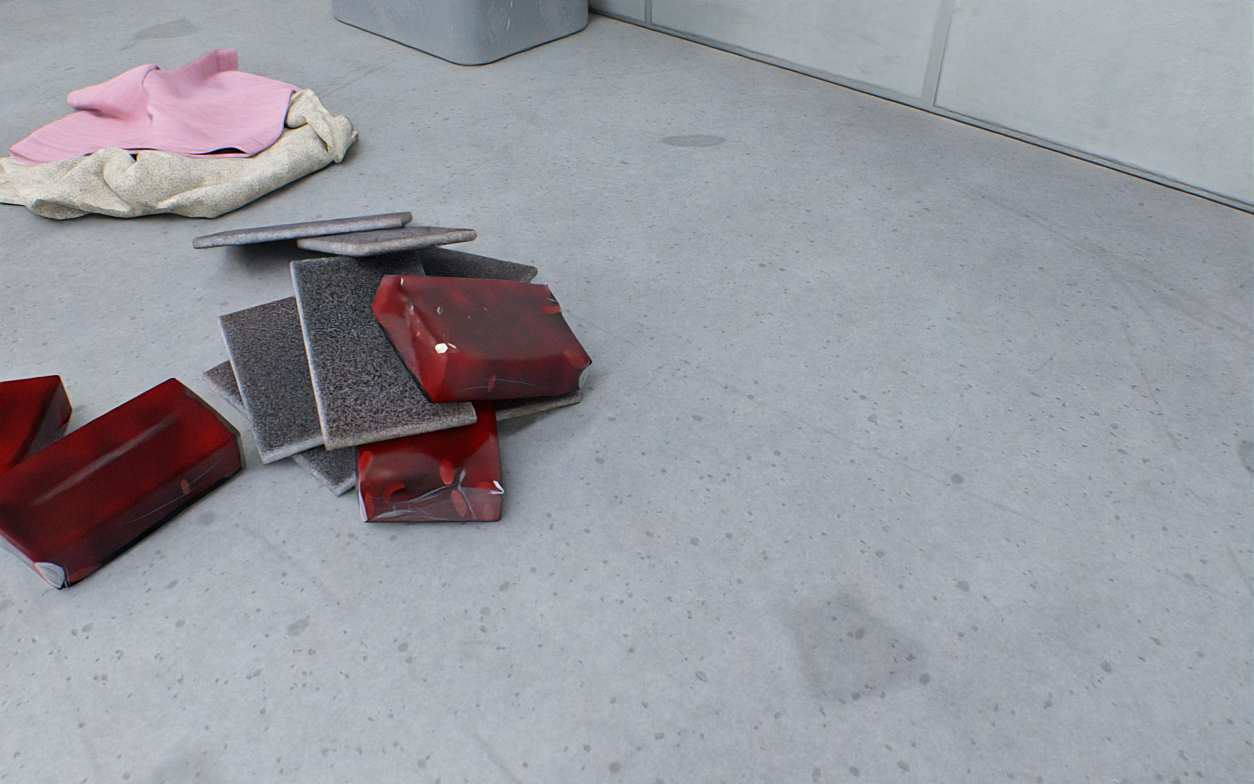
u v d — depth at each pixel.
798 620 0.407
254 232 0.602
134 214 0.689
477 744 0.355
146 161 0.664
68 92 0.911
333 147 0.765
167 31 1.075
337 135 0.766
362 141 0.821
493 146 0.817
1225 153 0.744
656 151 0.815
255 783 0.339
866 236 0.697
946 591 0.421
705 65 1.007
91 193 0.680
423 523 0.449
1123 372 0.562
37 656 0.381
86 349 0.558
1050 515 0.462
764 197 0.746
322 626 0.398
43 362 0.547
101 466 0.437
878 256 0.672
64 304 0.598
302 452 0.478
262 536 0.439
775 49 1.005
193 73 0.847
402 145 0.815
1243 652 0.394
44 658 0.380
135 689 0.370
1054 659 0.391
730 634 0.400
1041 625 0.406
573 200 0.734
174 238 0.672
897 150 0.831
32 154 0.759
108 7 1.155
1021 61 0.827
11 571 0.417
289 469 0.477
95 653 0.383
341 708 0.366
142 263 0.643
